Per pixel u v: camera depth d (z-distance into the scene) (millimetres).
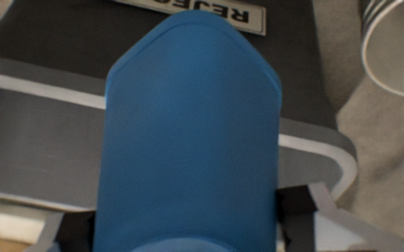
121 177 143
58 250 143
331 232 137
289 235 144
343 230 132
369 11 970
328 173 675
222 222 126
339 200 2108
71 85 560
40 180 768
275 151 171
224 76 170
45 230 148
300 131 592
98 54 623
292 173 814
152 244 128
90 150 815
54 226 149
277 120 189
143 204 128
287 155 840
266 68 203
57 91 555
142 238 127
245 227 129
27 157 785
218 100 159
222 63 176
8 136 789
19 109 812
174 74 167
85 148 815
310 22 782
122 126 165
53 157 794
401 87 1069
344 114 1686
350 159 604
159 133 147
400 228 2243
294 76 684
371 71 1028
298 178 783
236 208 130
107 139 170
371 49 1079
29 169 774
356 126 1729
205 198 128
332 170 664
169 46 182
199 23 189
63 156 799
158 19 697
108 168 154
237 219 128
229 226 126
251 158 151
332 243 138
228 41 190
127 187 137
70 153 805
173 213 125
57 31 639
